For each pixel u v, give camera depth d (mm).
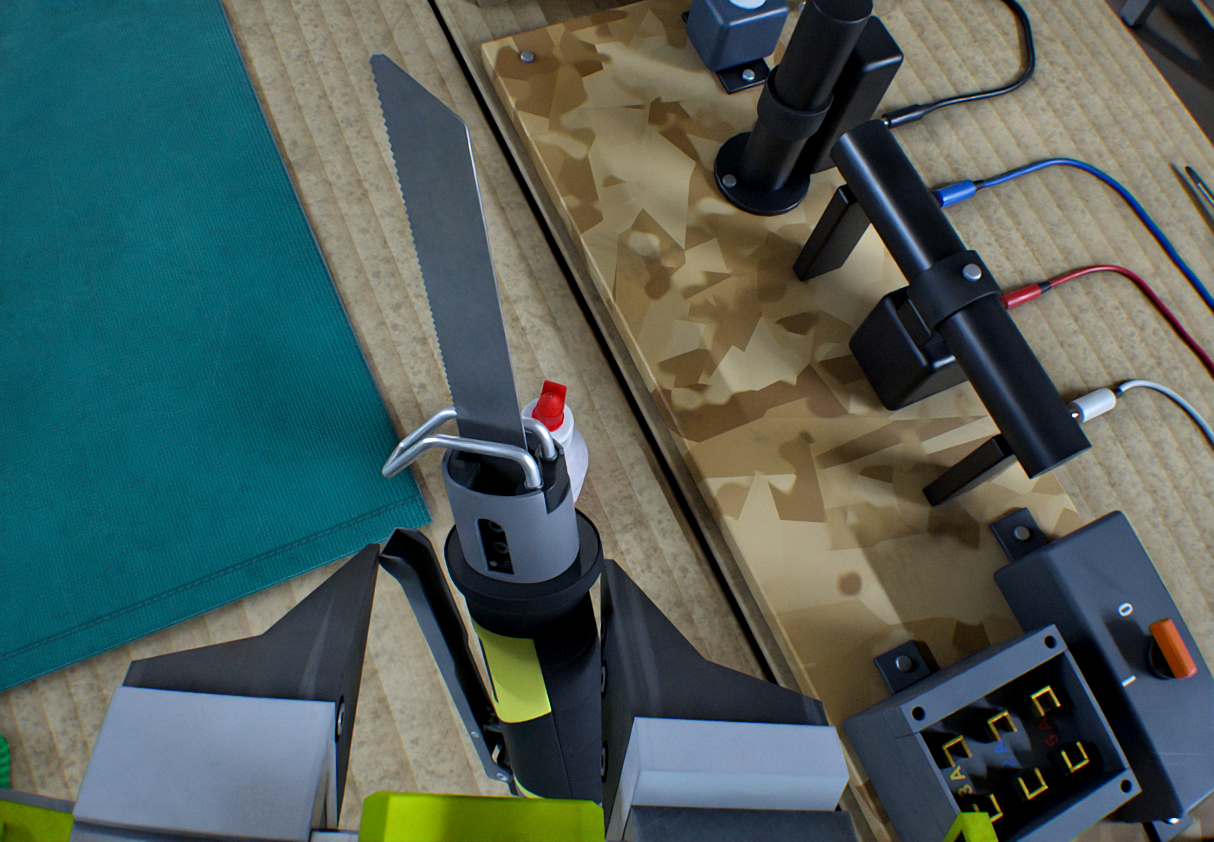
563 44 646
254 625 505
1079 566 493
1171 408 622
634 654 203
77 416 529
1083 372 623
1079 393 617
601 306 598
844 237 563
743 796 179
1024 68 714
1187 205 688
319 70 636
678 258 596
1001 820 442
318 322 566
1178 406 623
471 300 176
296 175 606
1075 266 653
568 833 148
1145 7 1897
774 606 524
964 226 654
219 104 612
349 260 589
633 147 622
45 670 477
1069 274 646
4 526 502
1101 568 494
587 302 600
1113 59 732
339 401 550
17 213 569
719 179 615
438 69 648
